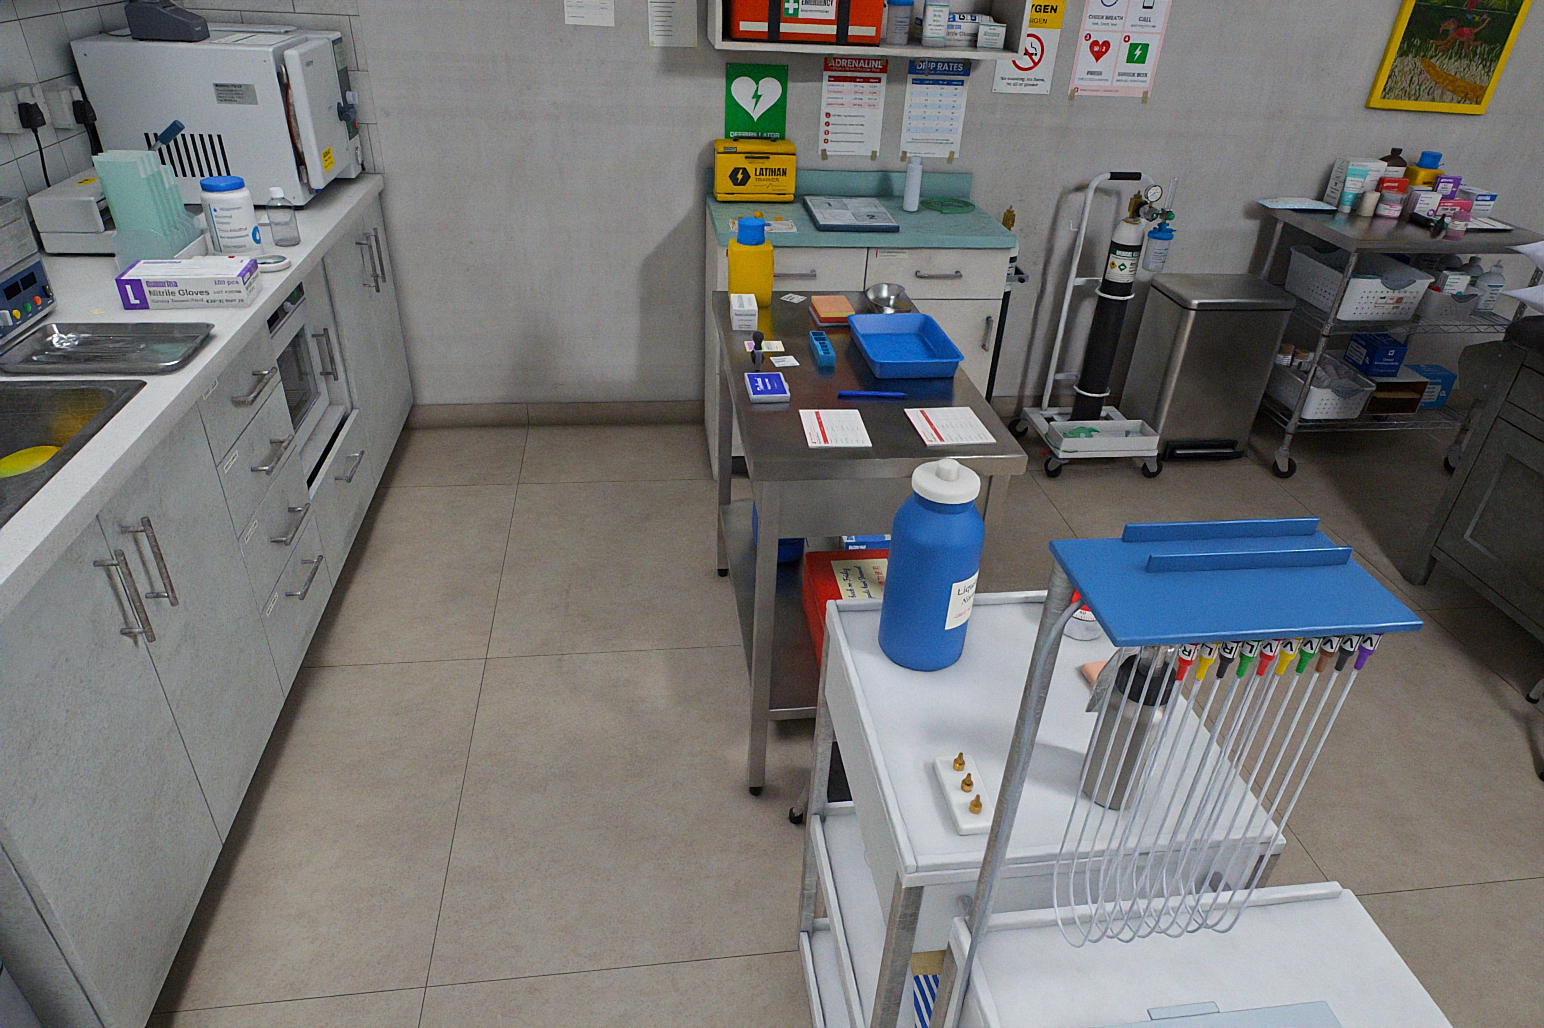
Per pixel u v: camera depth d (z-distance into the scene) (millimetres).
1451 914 1942
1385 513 3335
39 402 1656
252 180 2580
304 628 2287
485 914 1835
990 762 1091
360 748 2179
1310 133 3415
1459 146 3519
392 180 3075
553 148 3092
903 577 1161
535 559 2847
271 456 2116
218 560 1835
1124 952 894
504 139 3058
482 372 3455
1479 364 2702
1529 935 1909
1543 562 2540
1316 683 2538
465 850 1957
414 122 2996
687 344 3507
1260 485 3465
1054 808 1038
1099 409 3483
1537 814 2183
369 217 2967
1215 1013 781
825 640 1334
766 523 1739
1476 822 2154
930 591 1151
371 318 2953
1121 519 3212
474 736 2228
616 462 3376
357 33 2849
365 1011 1663
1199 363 3390
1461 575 2784
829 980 1610
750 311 2158
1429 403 3592
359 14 2824
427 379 3440
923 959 1301
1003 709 1167
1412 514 3338
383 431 3050
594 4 2894
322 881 1879
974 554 1140
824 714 1398
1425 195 3315
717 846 1996
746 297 2223
